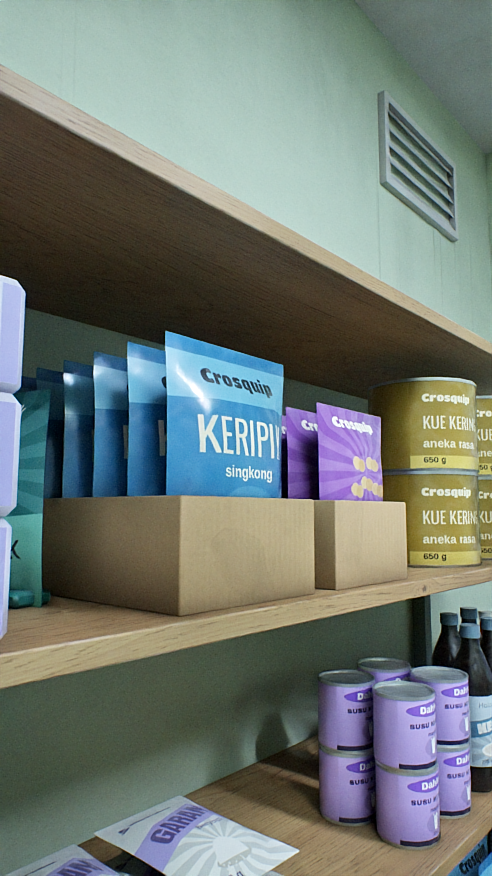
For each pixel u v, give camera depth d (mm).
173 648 405
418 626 1336
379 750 720
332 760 758
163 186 439
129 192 448
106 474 540
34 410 493
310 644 1073
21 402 509
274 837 717
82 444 577
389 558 665
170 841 508
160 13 913
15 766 662
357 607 577
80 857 490
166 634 402
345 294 655
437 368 989
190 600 444
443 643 966
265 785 853
